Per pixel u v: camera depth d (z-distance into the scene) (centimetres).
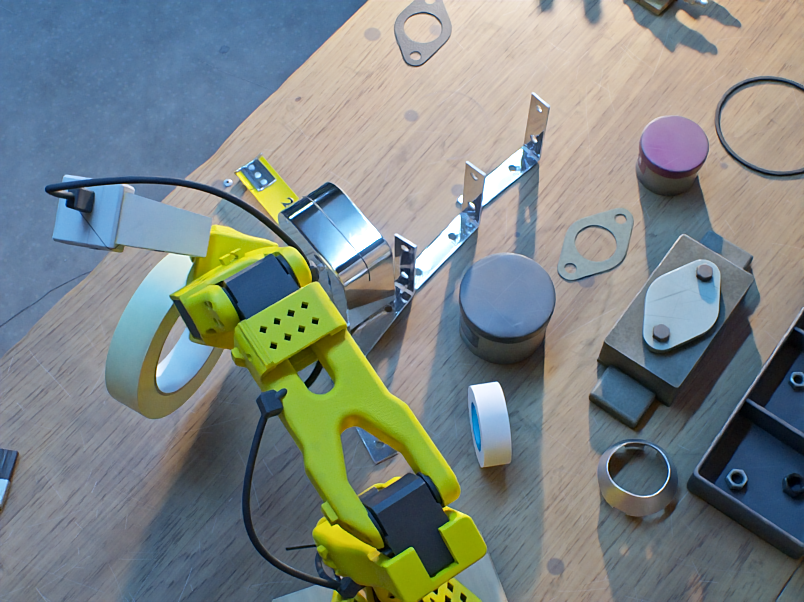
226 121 213.1
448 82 106.5
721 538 89.6
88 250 202.0
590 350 95.9
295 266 67.4
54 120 212.7
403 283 97.1
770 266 99.2
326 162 102.9
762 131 104.8
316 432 65.0
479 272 93.2
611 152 103.7
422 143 103.8
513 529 89.7
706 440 92.8
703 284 93.8
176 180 64.8
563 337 96.3
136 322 78.9
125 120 212.9
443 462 65.1
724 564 88.8
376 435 66.8
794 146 104.2
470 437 92.7
